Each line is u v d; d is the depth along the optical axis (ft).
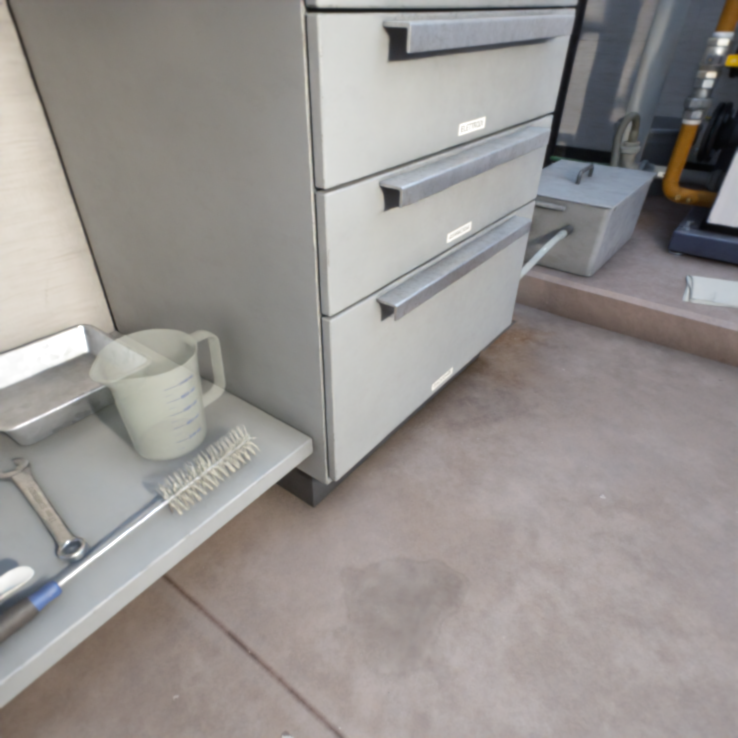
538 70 2.787
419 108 2.065
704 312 4.236
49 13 2.262
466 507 2.959
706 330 4.202
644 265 4.993
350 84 1.718
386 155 2.000
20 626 1.733
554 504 2.999
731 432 3.553
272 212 1.994
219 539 2.753
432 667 2.254
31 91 2.620
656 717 2.138
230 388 2.814
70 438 2.505
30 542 2.034
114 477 2.306
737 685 2.251
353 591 2.525
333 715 2.101
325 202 1.822
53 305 3.041
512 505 2.982
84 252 3.073
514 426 3.554
